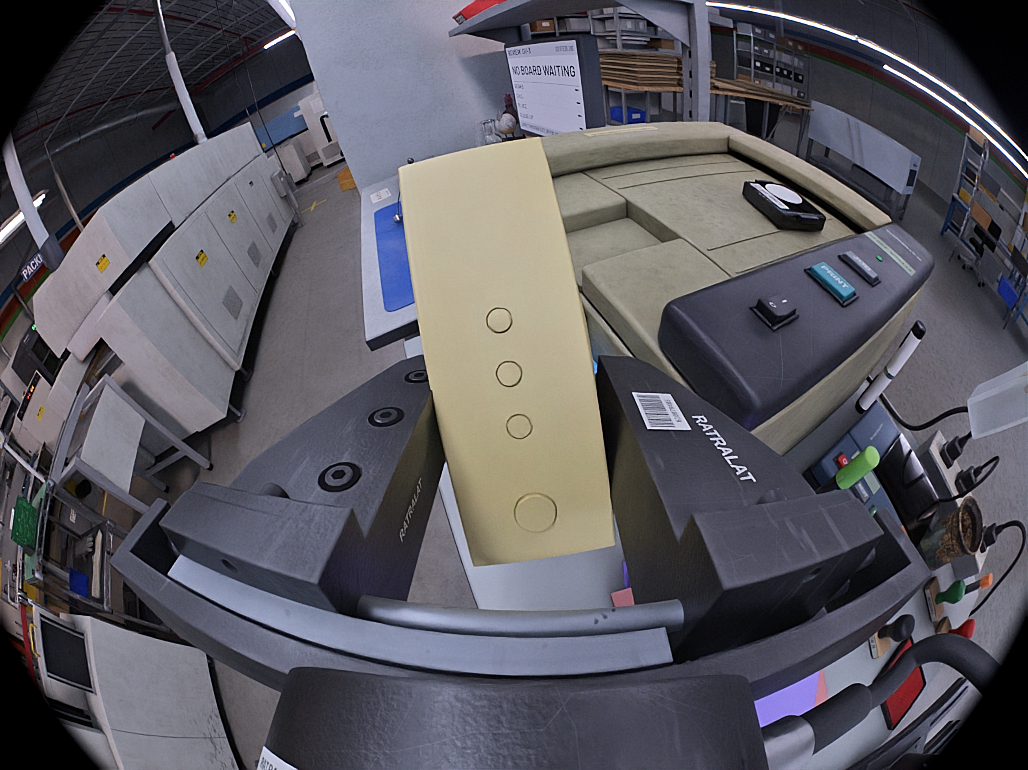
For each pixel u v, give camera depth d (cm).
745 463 5.9
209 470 155.1
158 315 111.0
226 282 176.5
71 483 68.5
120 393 95.7
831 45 326.9
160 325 112.0
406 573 6.2
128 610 76.0
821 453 29.9
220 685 80.2
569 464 8.8
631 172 31.3
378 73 78.9
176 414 137.8
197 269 144.5
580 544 9.0
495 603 28.7
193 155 138.0
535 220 8.3
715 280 20.0
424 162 8.3
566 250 8.3
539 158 8.1
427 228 8.4
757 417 12.0
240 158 212.9
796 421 18.2
